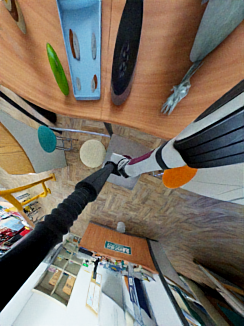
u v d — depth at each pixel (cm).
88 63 26.7
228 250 160.8
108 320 176.3
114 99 26.9
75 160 140.1
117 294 214.3
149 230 193.0
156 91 25.5
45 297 171.9
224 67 23.6
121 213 182.1
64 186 183.4
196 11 22.2
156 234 196.3
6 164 88.2
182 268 265.6
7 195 92.6
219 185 66.2
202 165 7.7
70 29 26.0
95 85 27.7
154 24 23.0
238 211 115.6
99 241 175.9
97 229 207.1
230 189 62.2
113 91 25.4
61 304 169.4
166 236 191.3
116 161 44.4
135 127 31.8
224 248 160.6
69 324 178.7
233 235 139.2
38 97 35.1
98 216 209.7
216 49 23.0
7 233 364.5
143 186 133.6
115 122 32.8
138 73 25.0
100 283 218.3
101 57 25.8
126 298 202.9
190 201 121.4
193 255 204.6
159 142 91.0
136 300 148.1
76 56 26.9
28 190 253.1
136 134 94.2
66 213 7.1
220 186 65.7
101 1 23.8
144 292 157.8
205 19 21.1
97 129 102.9
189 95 25.1
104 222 218.0
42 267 179.8
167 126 28.4
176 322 118.3
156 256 166.8
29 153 74.6
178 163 9.3
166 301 126.1
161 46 23.5
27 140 72.4
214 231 143.6
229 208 115.3
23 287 150.1
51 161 108.9
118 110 29.5
